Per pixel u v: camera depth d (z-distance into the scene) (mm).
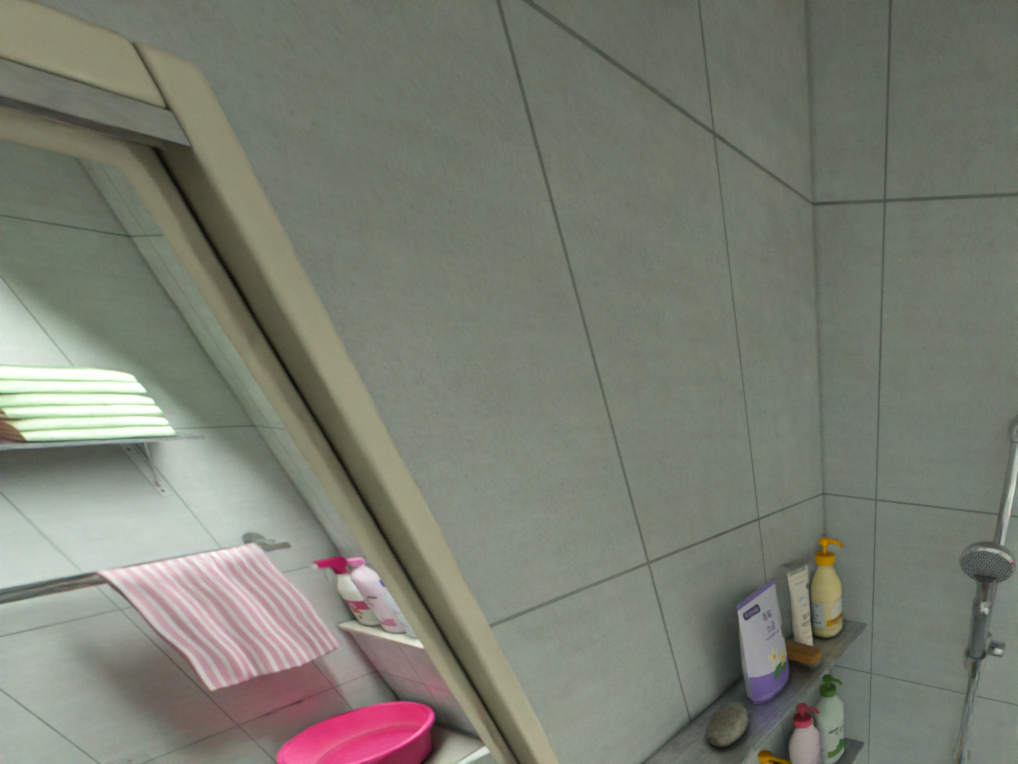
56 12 123
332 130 265
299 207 260
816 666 834
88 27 127
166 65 139
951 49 568
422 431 331
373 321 296
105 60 130
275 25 240
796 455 805
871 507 914
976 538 881
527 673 444
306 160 259
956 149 613
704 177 503
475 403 357
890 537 935
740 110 528
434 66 296
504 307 360
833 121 636
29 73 122
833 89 619
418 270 311
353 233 280
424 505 220
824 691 1023
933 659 1062
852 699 1210
